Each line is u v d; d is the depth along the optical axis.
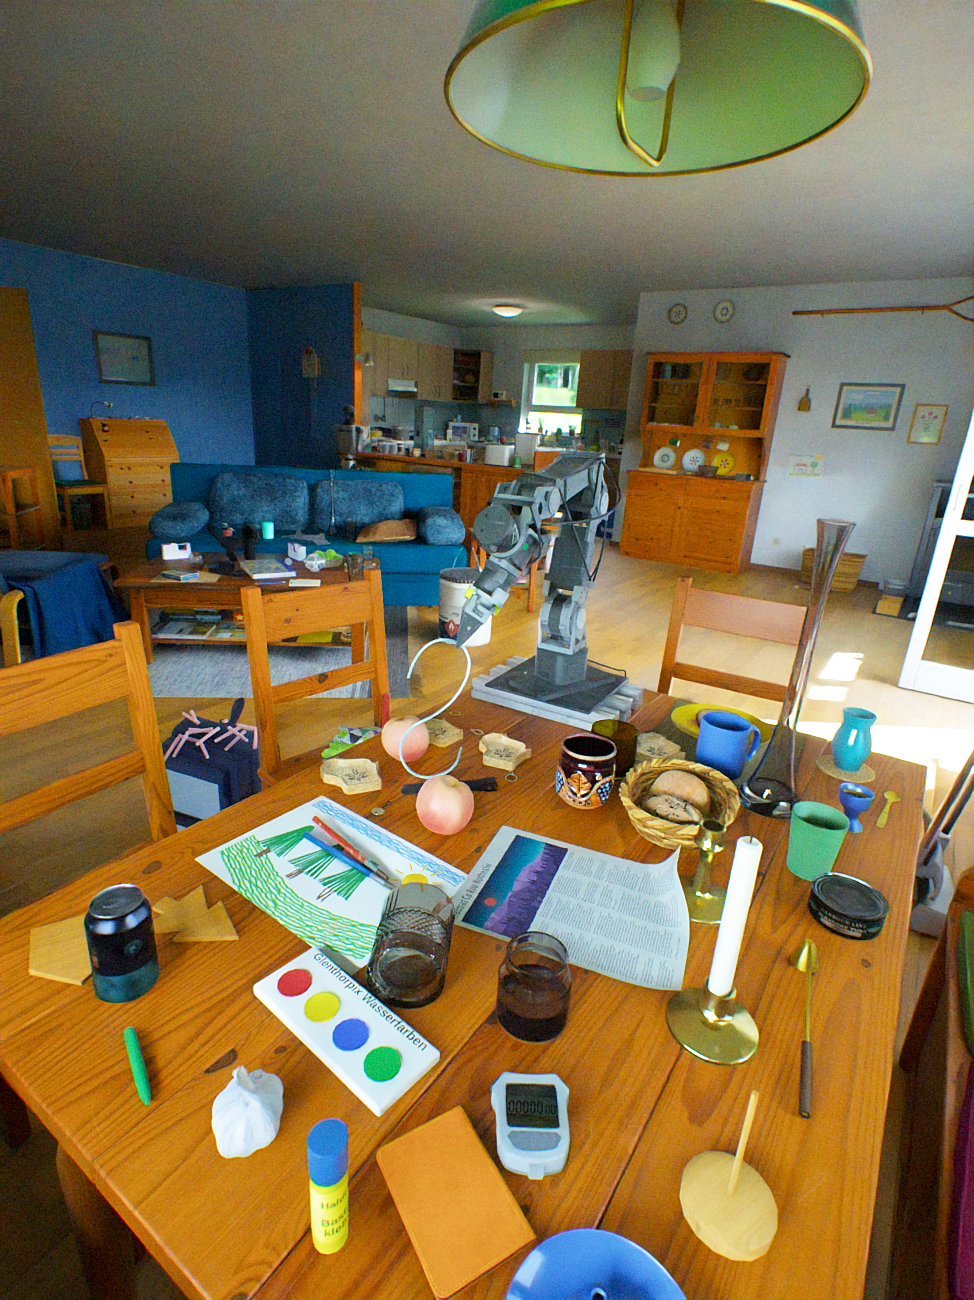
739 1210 0.507
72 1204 0.823
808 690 3.654
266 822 0.966
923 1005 1.427
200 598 3.382
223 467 4.906
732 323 6.340
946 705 3.557
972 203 3.692
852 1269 0.488
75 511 6.647
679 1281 0.475
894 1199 1.235
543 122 0.832
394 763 1.147
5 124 3.374
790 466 6.353
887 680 3.874
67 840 2.087
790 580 6.337
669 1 0.656
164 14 2.318
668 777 1.028
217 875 0.852
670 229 4.515
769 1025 0.684
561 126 0.843
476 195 4.046
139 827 2.170
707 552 6.504
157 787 1.343
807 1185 0.541
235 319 7.944
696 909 0.828
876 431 5.908
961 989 1.111
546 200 4.063
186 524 4.254
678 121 0.837
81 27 2.432
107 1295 0.888
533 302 7.705
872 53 2.304
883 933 0.820
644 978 0.731
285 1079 0.601
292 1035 0.643
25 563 3.668
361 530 4.916
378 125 3.126
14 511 4.924
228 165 3.777
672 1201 0.524
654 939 0.788
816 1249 0.499
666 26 0.652
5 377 5.151
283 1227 0.493
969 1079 0.950
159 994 0.679
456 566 4.625
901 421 5.791
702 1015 0.671
